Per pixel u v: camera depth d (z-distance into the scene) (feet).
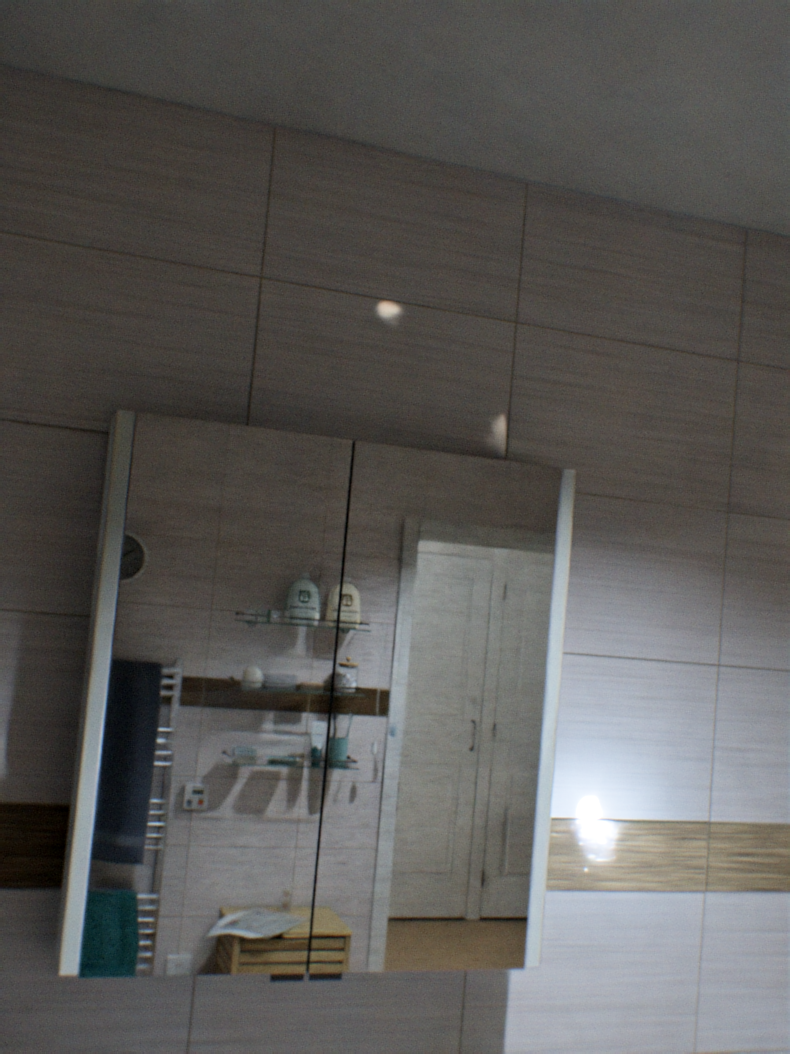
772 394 6.171
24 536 4.922
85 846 4.618
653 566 5.894
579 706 5.725
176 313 5.170
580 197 5.852
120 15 4.458
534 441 5.711
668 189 5.717
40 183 5.007
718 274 6.095
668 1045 5.803
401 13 4.264
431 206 5.588
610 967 5.719
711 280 6.080
